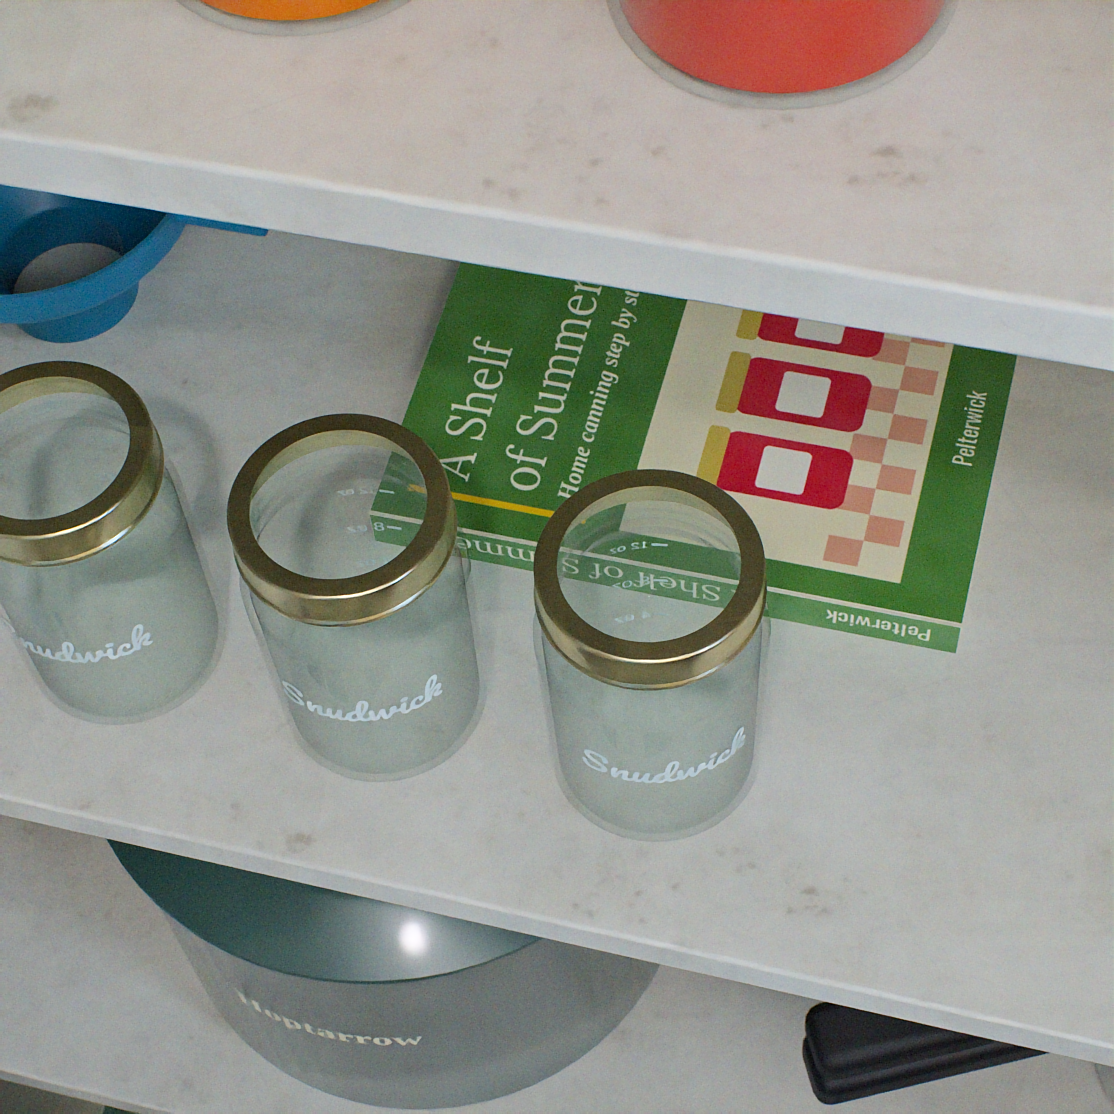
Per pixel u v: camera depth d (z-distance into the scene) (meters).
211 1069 1.184
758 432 0.873
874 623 0.838
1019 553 0.861
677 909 0.798
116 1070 1.187
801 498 0.856
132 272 0.874
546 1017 1.087
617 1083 1.163
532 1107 1.160
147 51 0.499
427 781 0.831
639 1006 1.183
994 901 0.791
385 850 0.818
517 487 0.869
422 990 1.009
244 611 0.874
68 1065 1.191
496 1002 1.043
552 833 0.817
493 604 0.867
